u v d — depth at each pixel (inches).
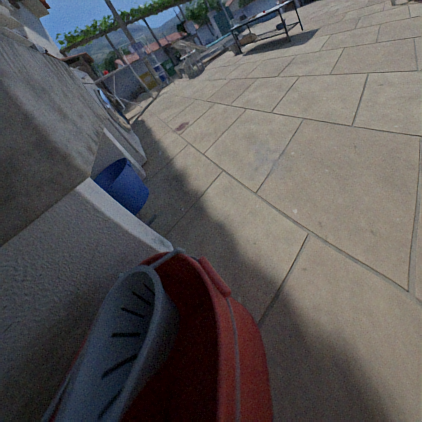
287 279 13.15
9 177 9.34
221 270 16.01
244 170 27.75
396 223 12.61
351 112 27.31
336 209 16.53
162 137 55.57
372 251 11.89
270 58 76.36
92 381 6.81
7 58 11.24
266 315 11.28
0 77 9.39
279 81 51.32
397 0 63.41
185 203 26.92
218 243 18.92
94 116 27.12
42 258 10.39
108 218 14.02
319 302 10.62
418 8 47.33
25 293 9.70
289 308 11.06
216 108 55.95
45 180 10.81
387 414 7.11
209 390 9.02
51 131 11.70
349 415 7.32
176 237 21.84
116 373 7.23
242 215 20.97
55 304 10.60
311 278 12.35
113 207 15.86
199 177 31.11
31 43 59.42
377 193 15.69
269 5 263.83
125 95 182.67
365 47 43.67
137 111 113.91
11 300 9.36
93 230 13.10
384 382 7.44
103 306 8.65
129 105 158.28
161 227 24.40
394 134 20.11
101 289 12.71
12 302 9.38
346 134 24.22
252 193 23.43
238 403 5.22
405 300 8.75
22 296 9.62
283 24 82.06
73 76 31.63
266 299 12.26
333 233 14.73
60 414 6.27
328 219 16.08
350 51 45.97
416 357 7.55
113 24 174.84
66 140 13.13
